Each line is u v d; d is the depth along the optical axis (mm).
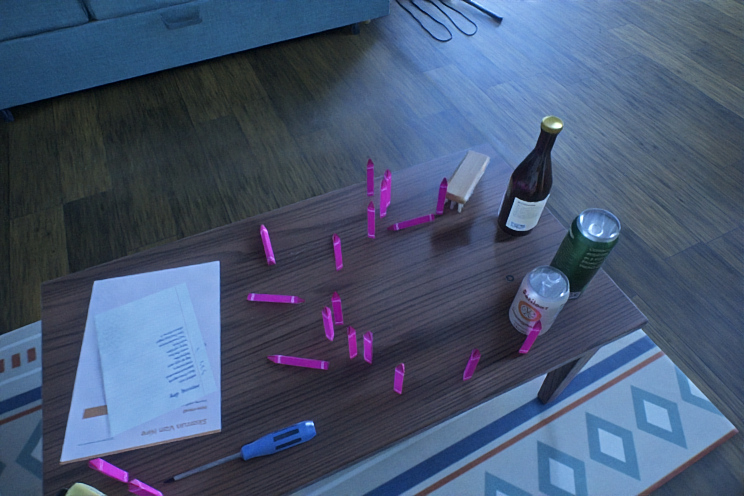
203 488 600
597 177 1516
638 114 1717
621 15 2172
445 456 995
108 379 688
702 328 1182
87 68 1675
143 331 736
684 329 1180
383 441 634
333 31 2095
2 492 954
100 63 1682
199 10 1678
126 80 1867
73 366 702
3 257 1329
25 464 988
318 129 1673
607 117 1707
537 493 951
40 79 1634
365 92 1809
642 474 969
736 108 1736
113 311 758
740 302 1228
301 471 612
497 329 737
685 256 1320
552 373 966
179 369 697
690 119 1698
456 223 871
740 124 1679
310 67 1918
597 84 1834
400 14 2188
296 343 724
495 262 816
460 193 862
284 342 725
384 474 974
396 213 887
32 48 1557
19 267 1308
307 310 759
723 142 1619
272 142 1630
